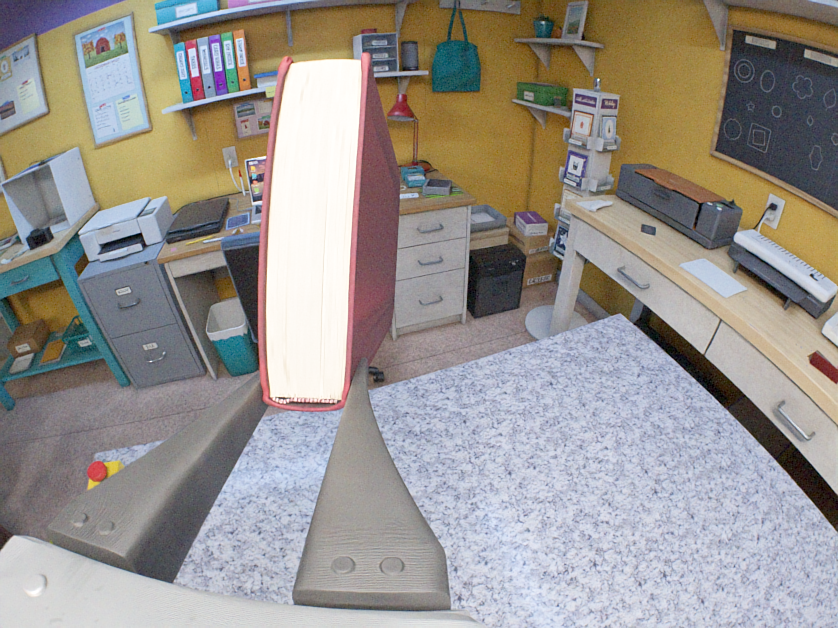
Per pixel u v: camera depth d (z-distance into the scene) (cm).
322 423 71.8
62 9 106.8
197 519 9.2
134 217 150.0
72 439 148.8
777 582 36.2
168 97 158.9
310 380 15.6
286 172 14.7
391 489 8.9
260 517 55.6
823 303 68.0
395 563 6.6
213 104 170.1
